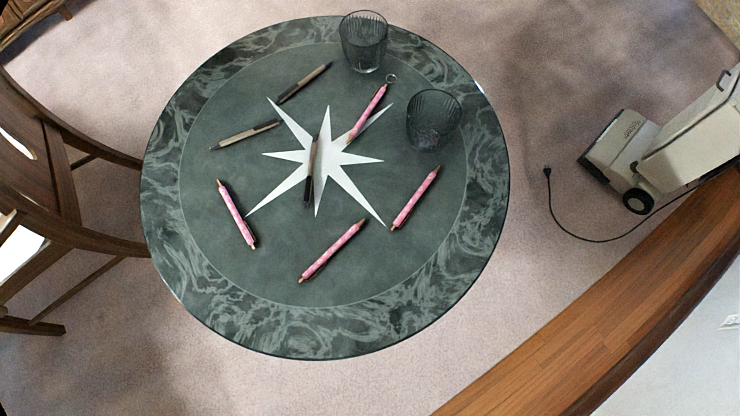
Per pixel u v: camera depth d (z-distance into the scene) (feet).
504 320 3.833
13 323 2.980
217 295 1.776
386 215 1.915
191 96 2.152
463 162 2.017
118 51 5.003
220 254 1.842
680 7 5.452
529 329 3.802
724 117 2.719
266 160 2.014
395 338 1.718
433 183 1.976
